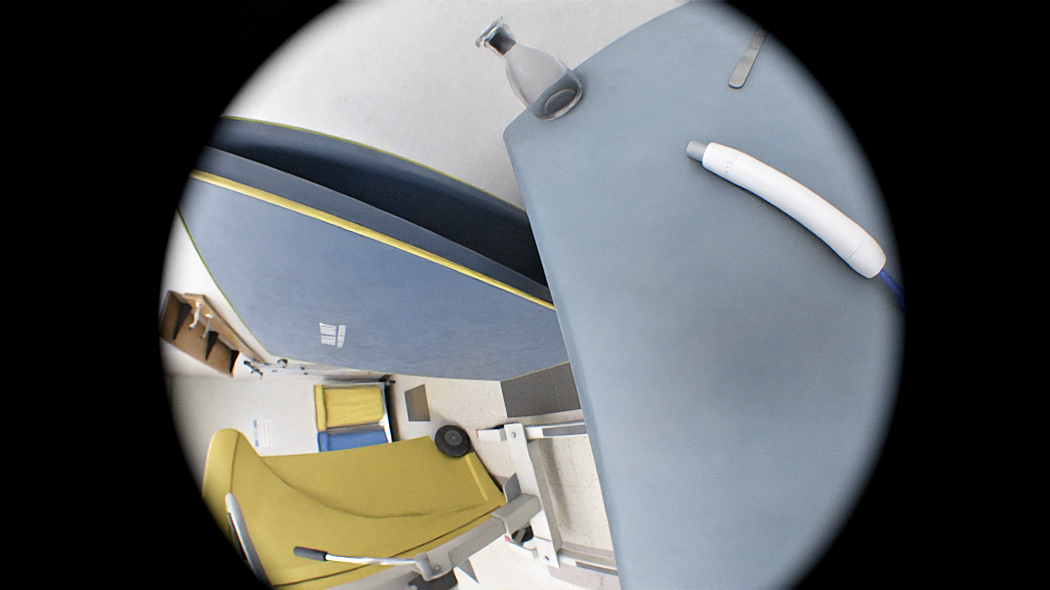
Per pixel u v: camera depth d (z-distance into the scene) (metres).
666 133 0.102
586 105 0.144
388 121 0.232
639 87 0.110
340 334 0.307
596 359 0.131
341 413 1.564
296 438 1.372
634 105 0.115
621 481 0.110
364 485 0.619
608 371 0.125
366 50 0.116
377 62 0.139
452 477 0.881
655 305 0.110
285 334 0.266
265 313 0.196
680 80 0.088
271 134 0.075
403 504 0.646
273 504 0.307
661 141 0.105
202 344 0.330
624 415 0.115
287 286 0.168
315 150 0.115
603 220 0.133
